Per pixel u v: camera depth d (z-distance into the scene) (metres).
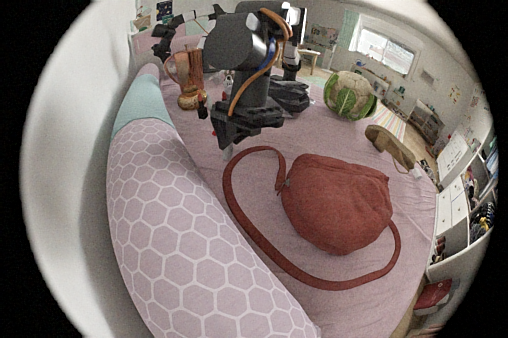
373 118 1.825
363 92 0.368
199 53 0.428
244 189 0.286
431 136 1.984
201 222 0.119
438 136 1.740
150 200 0.108
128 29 0.438
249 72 0.175
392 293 0.148
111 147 0.155
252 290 0.091
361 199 0.176
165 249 0.087
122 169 0.123
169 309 0.059
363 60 2.746
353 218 0.163
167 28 0.361
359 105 0.416
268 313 0.078
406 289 0.142
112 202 0.104
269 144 0.367
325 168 0.211
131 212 0.096
